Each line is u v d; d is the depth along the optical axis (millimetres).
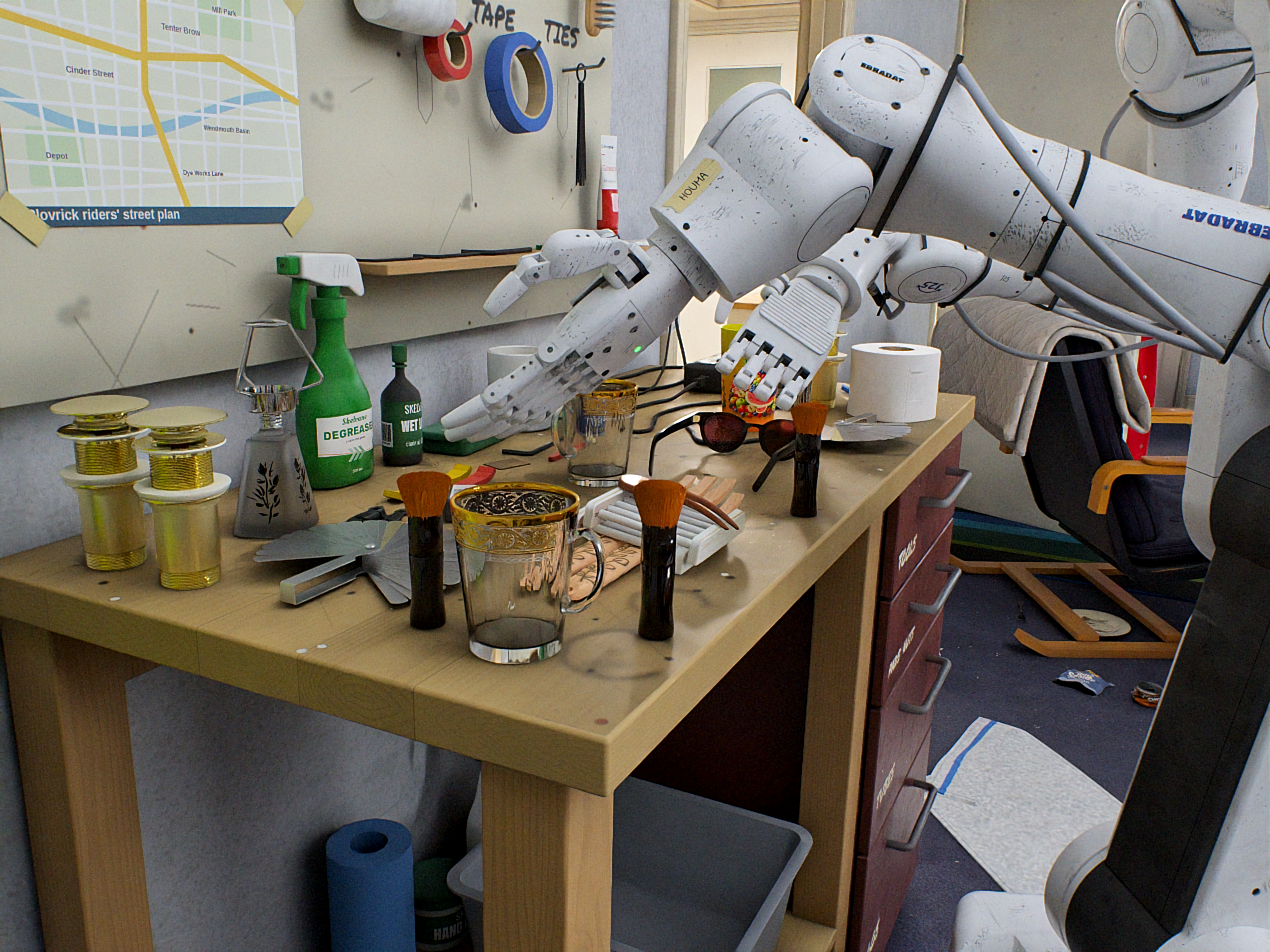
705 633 705
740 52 5447
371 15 1013
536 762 589
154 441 740
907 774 1580
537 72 1281
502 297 609
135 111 840
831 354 1449
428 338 1272
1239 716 866
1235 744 865
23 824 874
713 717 1432
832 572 1238
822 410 938
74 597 750
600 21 1402
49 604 766
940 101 647
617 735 574
